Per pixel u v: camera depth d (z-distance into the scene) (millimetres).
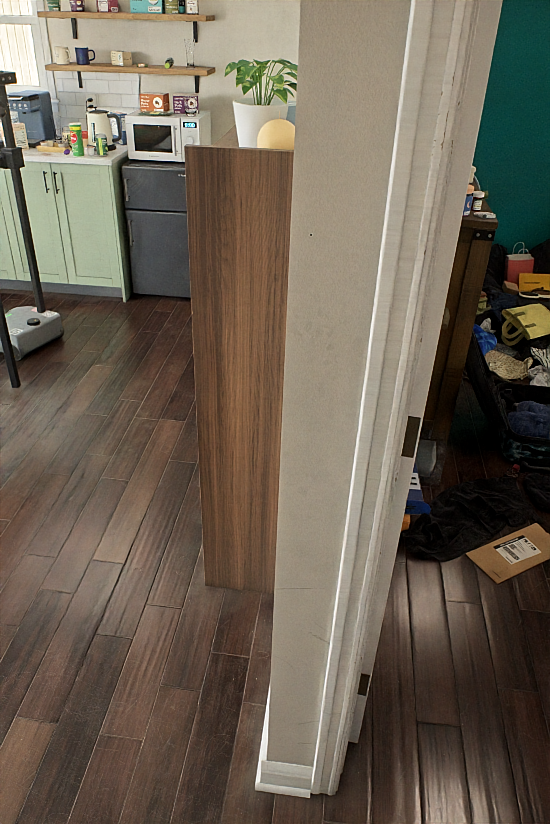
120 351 3583
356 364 916
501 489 2645
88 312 4006
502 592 2193
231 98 3944
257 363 1661
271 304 1562
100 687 1848
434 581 2228
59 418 3007
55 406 3093
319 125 743
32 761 1660
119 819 1548
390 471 1003
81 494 2559
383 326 860
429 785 1639
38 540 2337
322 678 1352
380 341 873
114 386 3265
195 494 2580
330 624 1248
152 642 1984
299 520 1102
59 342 3655
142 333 3780
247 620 2066
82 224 3893
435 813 1581
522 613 2119
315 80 717
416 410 1100
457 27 660
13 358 3146
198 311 1597
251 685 1870
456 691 1870
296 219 809
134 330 3810
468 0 647
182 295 4141
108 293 4212
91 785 1614
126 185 3735
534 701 1848
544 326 3623
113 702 1810
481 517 2507
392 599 2156
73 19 3785
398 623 2073
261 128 1426
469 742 1739
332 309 873
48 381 3288
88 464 2722
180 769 1657
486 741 1743
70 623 2034
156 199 3806
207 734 1740
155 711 1792
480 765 1686
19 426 2943
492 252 4090
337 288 855
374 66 702
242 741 1726
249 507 1951
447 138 724
